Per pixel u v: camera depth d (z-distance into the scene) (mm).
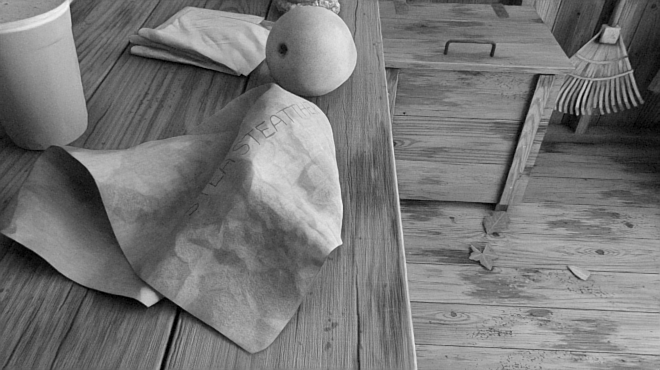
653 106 1949
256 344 293
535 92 1386
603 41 1653
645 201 1738
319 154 365
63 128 419
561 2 1718
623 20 1684
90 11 637
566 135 1967
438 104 1433
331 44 444
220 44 547
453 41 1343
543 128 1470
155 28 581
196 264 315
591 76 1743
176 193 359
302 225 312
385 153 434
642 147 1973
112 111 470
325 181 356
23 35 357
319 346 295
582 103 1801
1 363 281
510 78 1376
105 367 281
